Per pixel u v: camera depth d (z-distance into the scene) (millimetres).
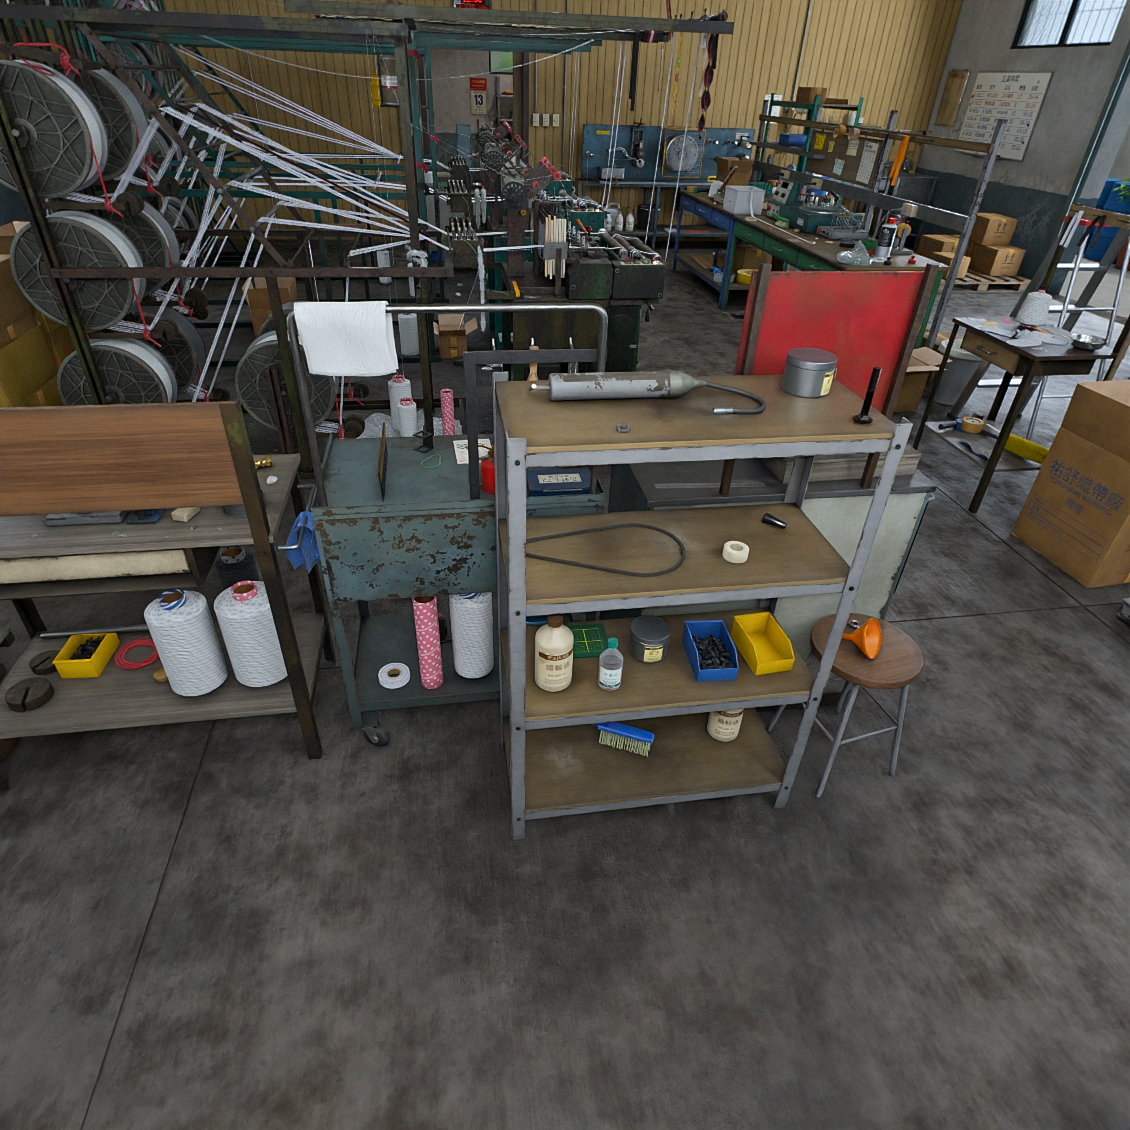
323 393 3488
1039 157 7419
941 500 3650
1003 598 2958
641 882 1858
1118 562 2985
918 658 1948
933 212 4763
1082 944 1760
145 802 2010
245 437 1573
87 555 1705
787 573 1605
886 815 2054
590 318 3538
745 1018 1596
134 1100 1433
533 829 1979
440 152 11806
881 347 1702
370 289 6788
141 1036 1528
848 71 8563
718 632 1928
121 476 1570
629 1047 1540
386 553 1791
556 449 1304
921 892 1860
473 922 1756
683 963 1691
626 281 3467
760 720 2184
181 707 2019
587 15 2743
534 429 1358
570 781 1972
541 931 1743
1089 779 2187
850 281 1598
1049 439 4344
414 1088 1466
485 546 1826
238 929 1724
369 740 2192
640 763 2031
